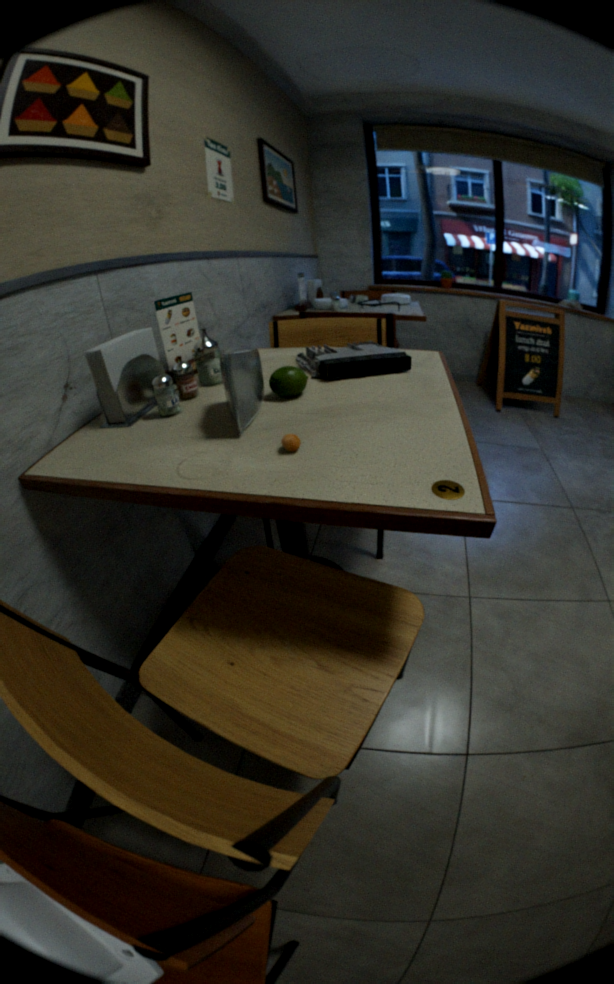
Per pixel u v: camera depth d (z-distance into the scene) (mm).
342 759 380
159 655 524
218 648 538
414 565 1206
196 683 484
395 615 574
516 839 416
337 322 1099
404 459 435
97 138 315
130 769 157
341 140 1452
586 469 1605
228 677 494
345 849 478
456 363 2589
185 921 68
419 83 834
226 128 703
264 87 727
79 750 143
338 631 557
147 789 136
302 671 501
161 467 458
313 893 366
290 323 1110
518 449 1789
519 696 767
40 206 331
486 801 536
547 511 1369
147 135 423
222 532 1354
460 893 311
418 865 414
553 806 466
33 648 264
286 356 864
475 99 901
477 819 498
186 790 161
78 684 277
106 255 555
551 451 1762
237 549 1322
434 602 1073
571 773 531
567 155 1106
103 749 168
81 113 220
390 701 819
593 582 1037
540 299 2153
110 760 155
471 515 345
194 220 803
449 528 355
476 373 2602
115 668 434
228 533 1396
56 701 200
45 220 362
